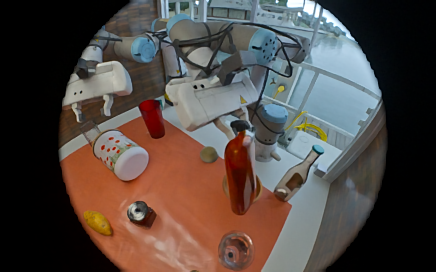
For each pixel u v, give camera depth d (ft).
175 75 2.031
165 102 2.740
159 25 1.534
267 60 0.873
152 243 1.140
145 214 1.109
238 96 0.967
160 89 2.827
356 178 1.169
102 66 0.947
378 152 0.977
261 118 1.626
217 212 1.397
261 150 1.813
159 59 2.490
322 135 6.516
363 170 1.112
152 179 1.587
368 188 0.899
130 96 2.396
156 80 2.658
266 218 1.386
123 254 1.032
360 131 1.289
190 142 2.048
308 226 1.341
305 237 1.264
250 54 0.722
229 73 0.765
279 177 1.749
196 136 2.151
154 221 1.276
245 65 0.694
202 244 1.178
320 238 1.175
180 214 1.350
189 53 0.857
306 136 4.405
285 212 1.438
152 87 2.663
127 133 2.072
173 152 1.893
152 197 1.436
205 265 1.068
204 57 0.848
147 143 1.966
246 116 0.993
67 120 1.699
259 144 1.792
